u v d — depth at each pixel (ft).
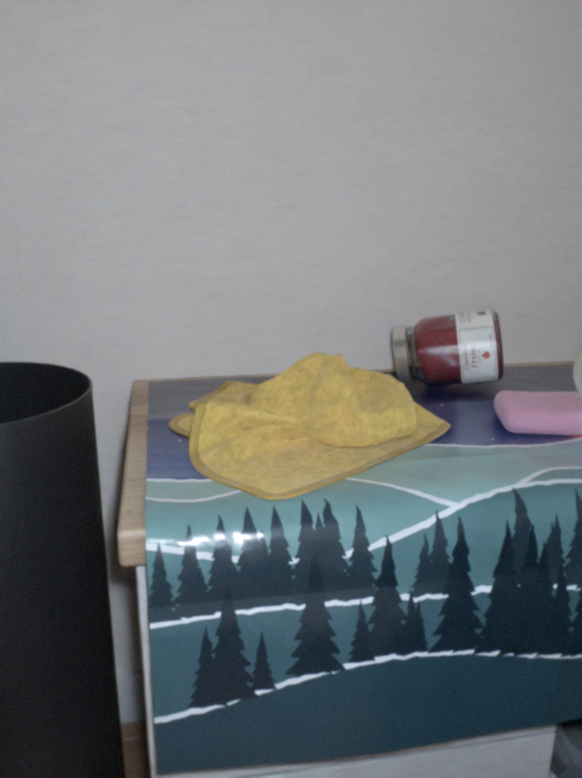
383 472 1.727
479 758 1.887
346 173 2.468
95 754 2.240
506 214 2.617
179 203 2.396
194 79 2.291
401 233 2.566
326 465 1.757
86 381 2.199
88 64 2.221
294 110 2.376
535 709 1.705
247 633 1.521
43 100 2.228
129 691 2.886
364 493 1.598
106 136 2.293
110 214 2.366
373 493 1.601
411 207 2.545
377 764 1.827
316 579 1.534
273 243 2.493
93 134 2.284
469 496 1.612
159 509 1.520
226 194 2.415
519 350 2.790
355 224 2.526
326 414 1.975
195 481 1.683
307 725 1.587
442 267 2.632
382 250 2.572
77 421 1.973
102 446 2.594
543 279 2.720
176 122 2.319
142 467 1.779
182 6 2.222
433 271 2.630
